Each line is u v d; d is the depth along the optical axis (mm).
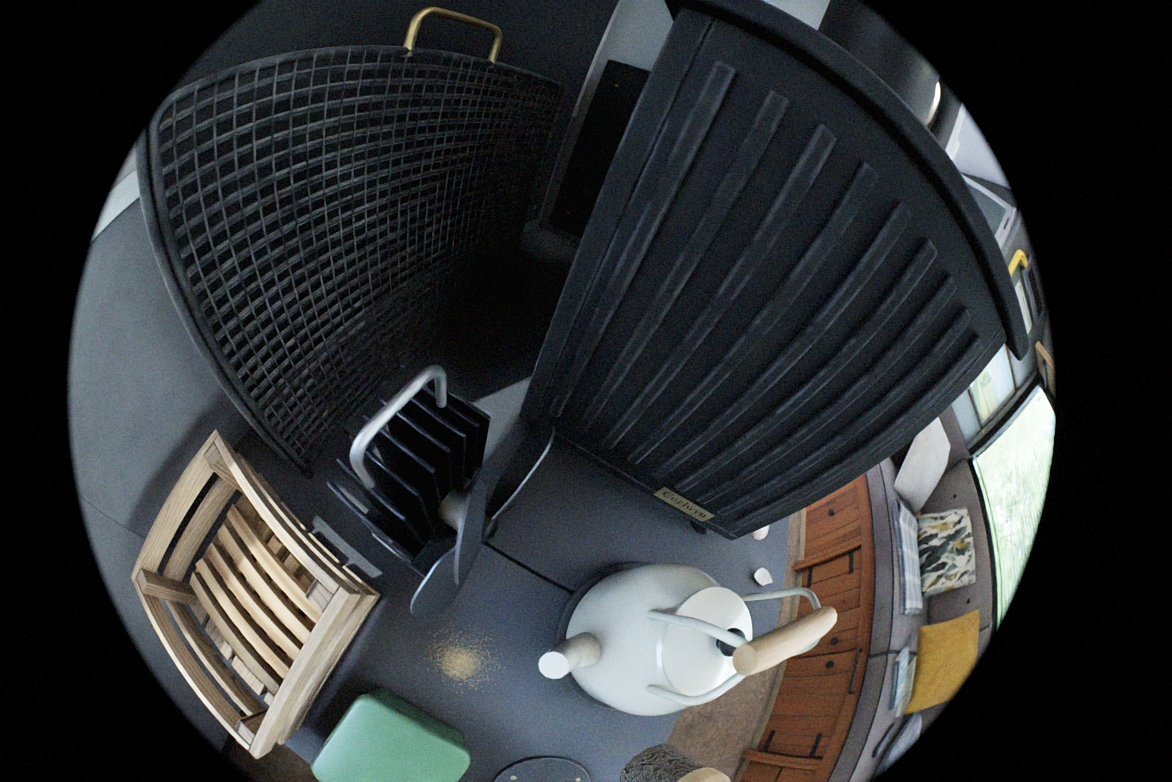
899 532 536
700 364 197
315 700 113
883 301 100
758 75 67
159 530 70
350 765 63
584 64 361
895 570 461
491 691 188
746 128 92
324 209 138
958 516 405
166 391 109
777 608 301
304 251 145
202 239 63
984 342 51
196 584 94
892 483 719
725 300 156
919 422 117
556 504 327
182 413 135
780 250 125
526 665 214
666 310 179
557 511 323
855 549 744
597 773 139
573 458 368
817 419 167
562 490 339
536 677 208
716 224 131
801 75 54
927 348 92
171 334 102
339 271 284
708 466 246
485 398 381
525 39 228
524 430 371
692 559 326
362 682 151
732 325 168
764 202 114
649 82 96
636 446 280
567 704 195
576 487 346
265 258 116
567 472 355
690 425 235
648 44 314
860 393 137
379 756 83
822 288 123
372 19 78
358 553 229
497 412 374
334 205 145
